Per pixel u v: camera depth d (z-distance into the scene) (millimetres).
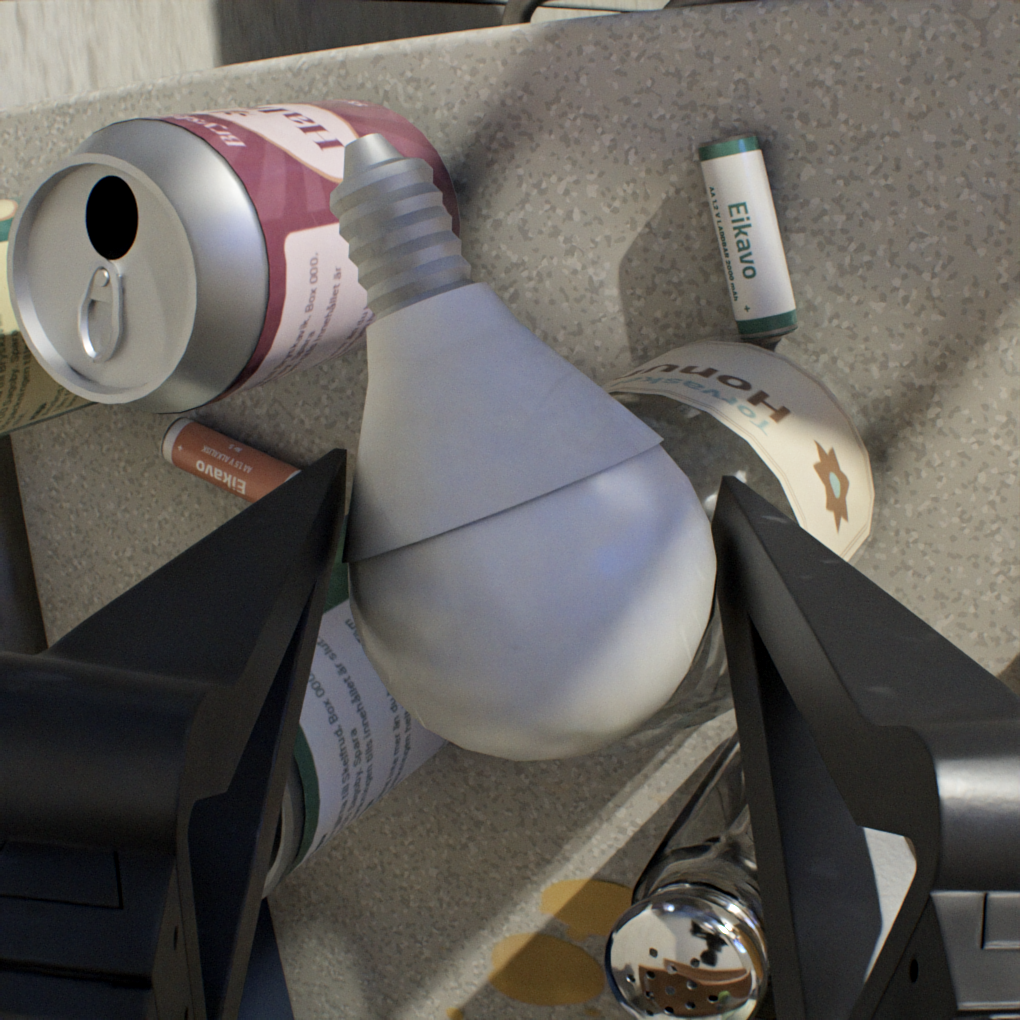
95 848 117
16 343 377
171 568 153
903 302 348
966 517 355
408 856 465
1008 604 356
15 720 117
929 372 350
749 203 344
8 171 462
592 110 370
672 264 372
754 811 170
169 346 309
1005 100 323
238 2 624
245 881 153
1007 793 120
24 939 109
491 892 454
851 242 350
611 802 425
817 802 163
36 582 507
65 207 312
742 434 299
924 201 339
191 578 151
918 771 124
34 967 108
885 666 146
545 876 443
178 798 116
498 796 442
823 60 340
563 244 384
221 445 438
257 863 156
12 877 114
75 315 319
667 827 419
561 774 430
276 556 157
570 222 381
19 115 454
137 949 109
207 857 154
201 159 303
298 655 168
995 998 111
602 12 972
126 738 117
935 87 329
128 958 109
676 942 310
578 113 371
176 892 119
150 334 311
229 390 324
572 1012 453
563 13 917
